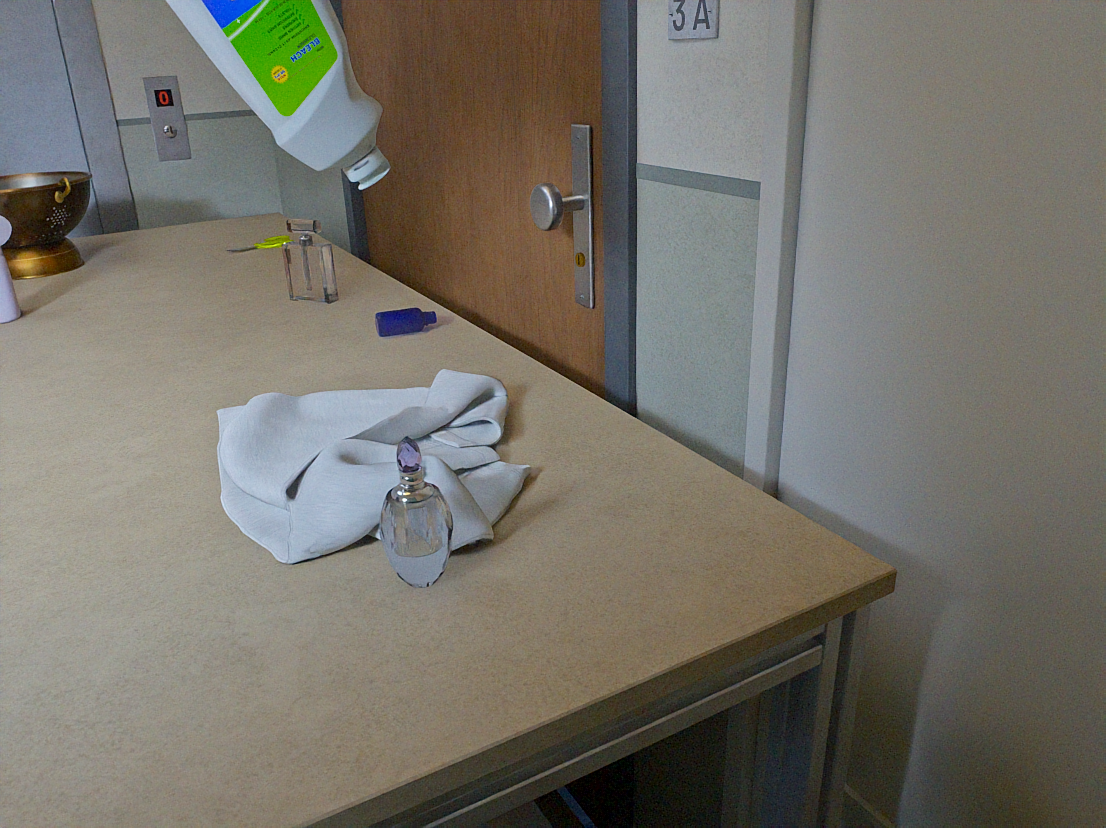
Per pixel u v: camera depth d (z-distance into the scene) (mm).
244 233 1854
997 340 605
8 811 431
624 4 854
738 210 798
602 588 595
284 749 466
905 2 605
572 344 1150
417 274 1593
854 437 743
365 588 605
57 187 1491
